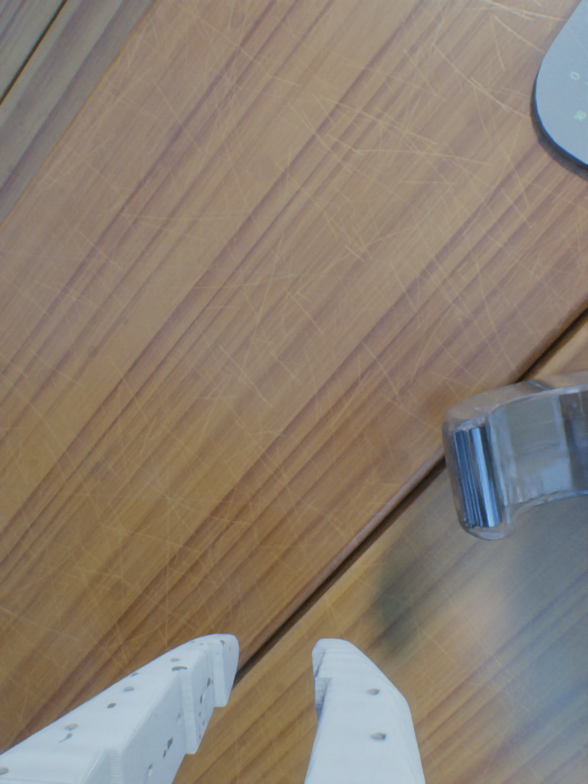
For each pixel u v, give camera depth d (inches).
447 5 6.83
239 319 7.66
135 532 8.23
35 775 2.64
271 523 7.85
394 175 7.13
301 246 7.42
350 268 7.33
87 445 8.24
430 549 7.49
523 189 6.87
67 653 8.63
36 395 8.31
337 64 7.12
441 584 7.51
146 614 8.32
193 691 3.60
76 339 8.11
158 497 8.11
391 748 2.73
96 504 8.30
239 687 8.19
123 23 19.34
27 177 20.49
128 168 7.73
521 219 6.91
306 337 7.52
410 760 2.66
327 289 7.41
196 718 3.63
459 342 7.18
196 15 7.38
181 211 7.66
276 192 7.41
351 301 7.37
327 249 7.36
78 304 8.05
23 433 8.40
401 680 7.73
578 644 7.27
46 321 8.17
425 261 7.16
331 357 7.48
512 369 7.09
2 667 8.86
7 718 8.93
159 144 7.63
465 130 6.93
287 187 7.38
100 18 19.46
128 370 8.01
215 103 7.44
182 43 7.44
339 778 2.54
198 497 8.00
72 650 8.60
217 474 7.92
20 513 8.54
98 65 19.63
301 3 7.13
